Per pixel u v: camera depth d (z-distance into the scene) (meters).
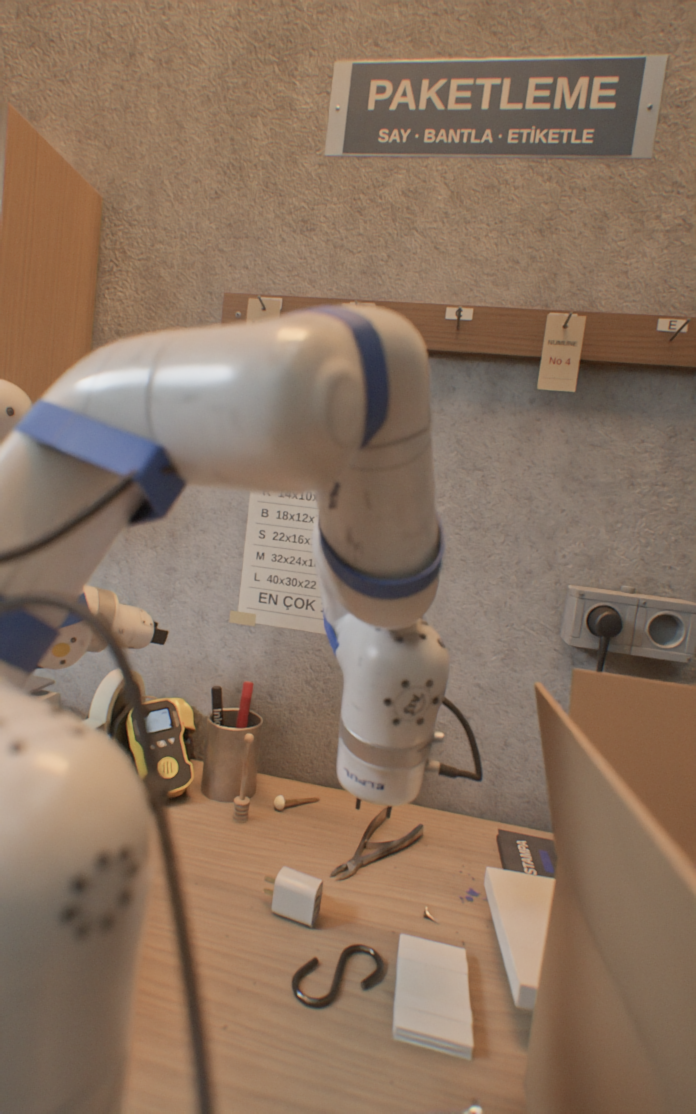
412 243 0.755
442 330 0.741
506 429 0.748
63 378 0.292
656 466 0.719
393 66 0.745
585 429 0.731
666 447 0.716
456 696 0.782
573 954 0.343
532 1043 0.397
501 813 0.781
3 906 0.154
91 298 0.832
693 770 0.393
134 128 0.813
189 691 0.852
